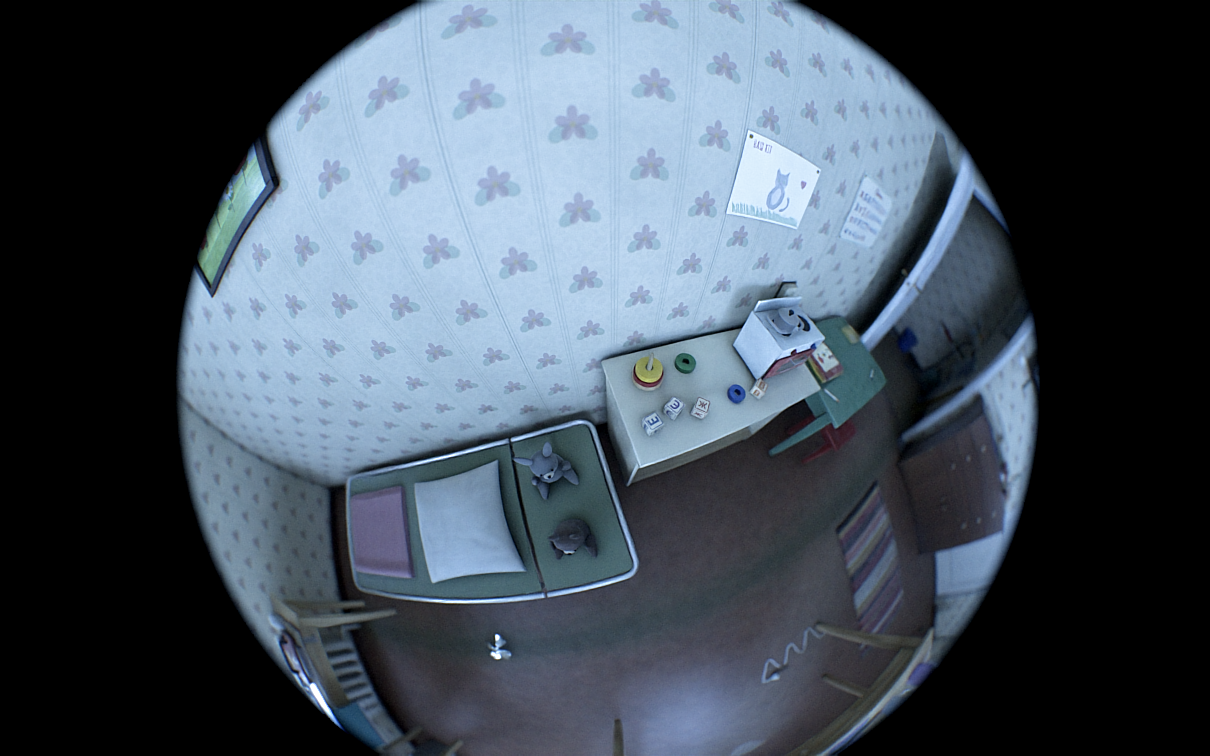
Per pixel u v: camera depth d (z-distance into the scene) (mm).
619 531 747
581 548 717
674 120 234
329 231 170
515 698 475
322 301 252
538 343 619
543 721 390
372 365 448
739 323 815
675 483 1106
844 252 577
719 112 214
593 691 544
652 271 528
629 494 1087
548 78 142
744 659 576
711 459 1158
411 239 283
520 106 174
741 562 879
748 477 1097
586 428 942
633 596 837
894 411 1213
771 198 385
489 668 572
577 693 533
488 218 319
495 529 667
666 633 725
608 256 464
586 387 875
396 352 458
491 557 613
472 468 852
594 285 520
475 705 386
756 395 652
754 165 311
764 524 963
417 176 202
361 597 614
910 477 806
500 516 708
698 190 366
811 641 526
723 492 1068
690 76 152
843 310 994
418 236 286
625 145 270
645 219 408
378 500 721
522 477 843
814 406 806
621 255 470
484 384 682
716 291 640
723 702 422
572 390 864
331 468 740
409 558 621
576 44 94
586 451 895
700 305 676
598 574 669
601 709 470
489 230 338
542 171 281
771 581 799
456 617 715
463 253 353
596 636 729
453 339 506
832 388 739
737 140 265
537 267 437
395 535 656
